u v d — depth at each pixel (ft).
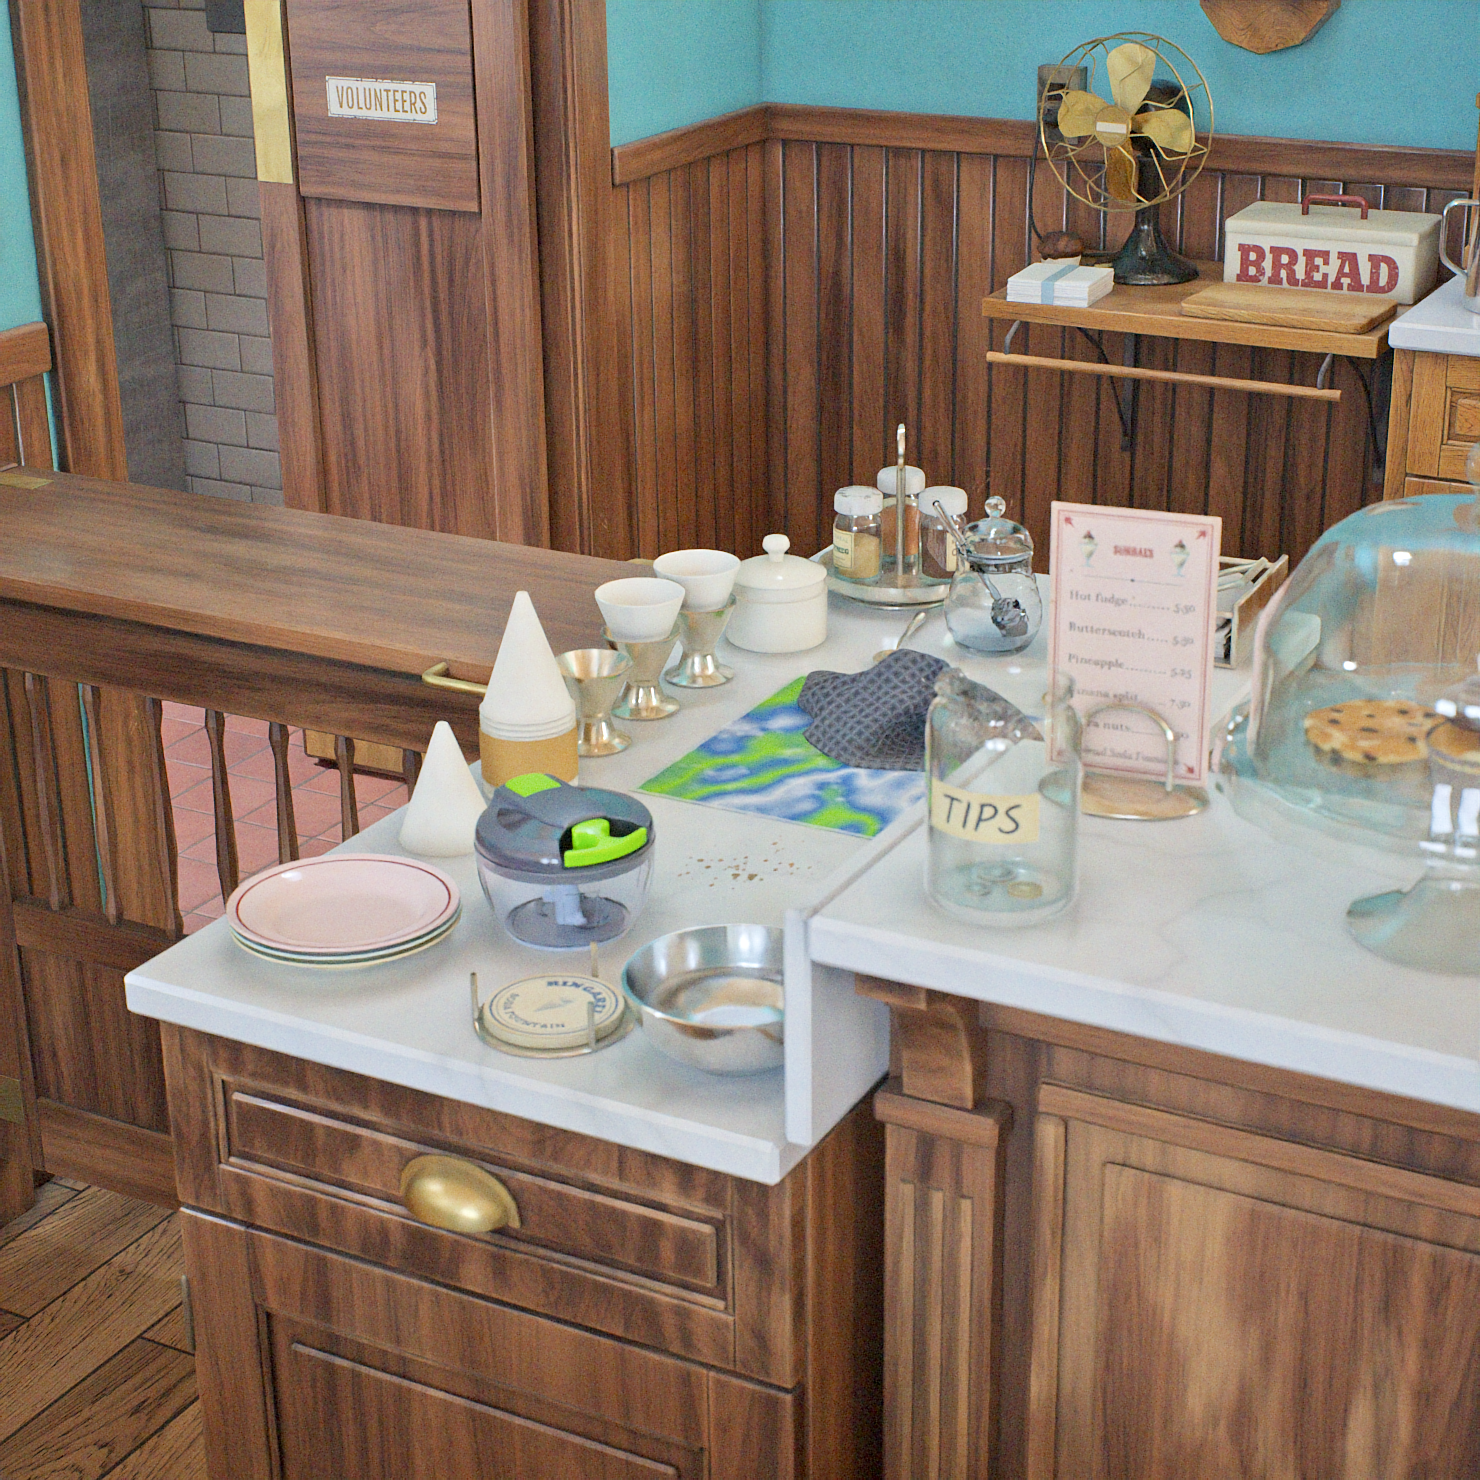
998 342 14.910
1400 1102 5.095
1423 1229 5.207
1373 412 14.026
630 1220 5.804
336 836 14.399
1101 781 5.713
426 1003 6.038
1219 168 13.924
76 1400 9.755
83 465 10.615
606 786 7.180
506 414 13.885
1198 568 5.503
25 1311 10.286
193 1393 9.785
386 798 14.864
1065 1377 5.738
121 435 10.782
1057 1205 5.570
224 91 16.870
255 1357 6.528
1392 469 12.301
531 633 6.972
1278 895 5.271
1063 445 14.930
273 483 17.737
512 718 6.981
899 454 8.387
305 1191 6.253
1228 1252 5.410
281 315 14.340
